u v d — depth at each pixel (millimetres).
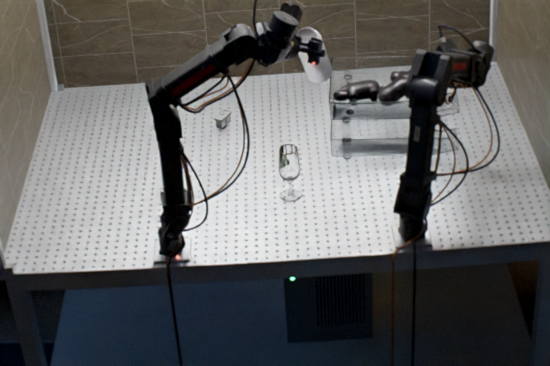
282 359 3096
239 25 2512
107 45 3455
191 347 3175
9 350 3556
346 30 3412
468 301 3233
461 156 2987
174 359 3135
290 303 3084
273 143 3135
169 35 3435
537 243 2629
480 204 2786
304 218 2809
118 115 3349
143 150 3162
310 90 3385
